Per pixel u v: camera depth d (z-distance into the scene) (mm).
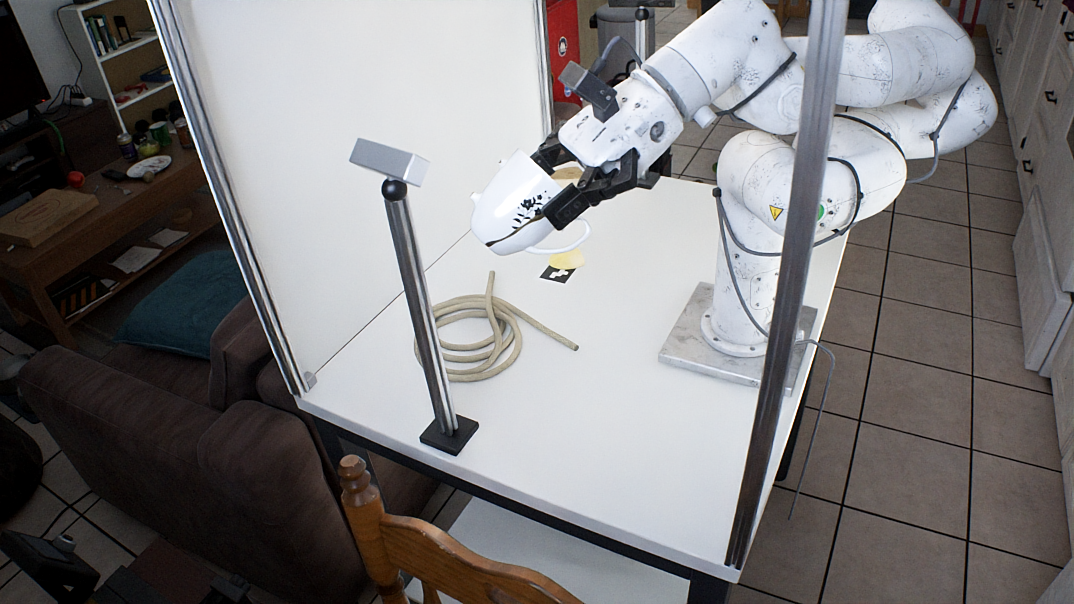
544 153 722
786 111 666
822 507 1653
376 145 682
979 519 1555
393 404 984
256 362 1326
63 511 1823
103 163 3635
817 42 388
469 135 1280
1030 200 2250
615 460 866
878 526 1585
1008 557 1462
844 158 784
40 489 1903
